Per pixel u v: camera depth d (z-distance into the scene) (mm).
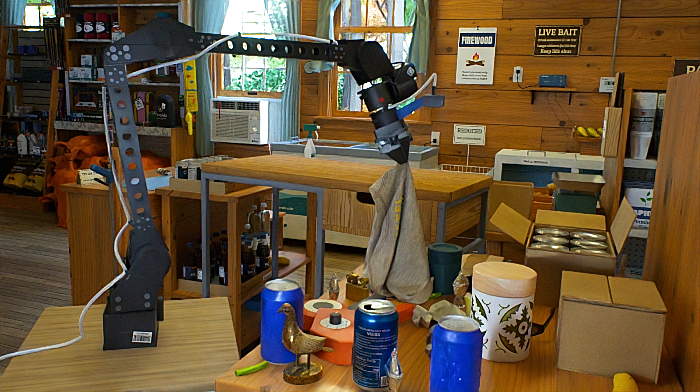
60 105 6113
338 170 2265
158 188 2682
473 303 968
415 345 995
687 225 972
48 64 5819
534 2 4594
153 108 5847
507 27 4690
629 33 4406
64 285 3774
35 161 6277
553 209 2504
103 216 2754
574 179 2645
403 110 1200
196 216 3029
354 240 4670
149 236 1054
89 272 2838
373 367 819
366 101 1205
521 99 4739
